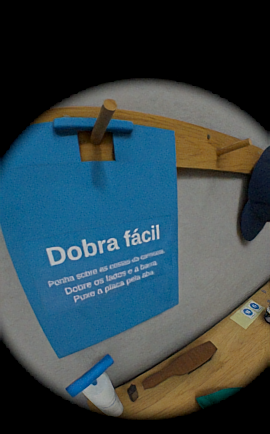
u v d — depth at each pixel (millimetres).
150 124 181
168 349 436
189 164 232
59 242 163
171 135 196
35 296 163
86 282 191
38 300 166
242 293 597
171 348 443
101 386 212
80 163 153
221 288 470
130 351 345
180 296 367
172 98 195
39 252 155
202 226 321
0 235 152
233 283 508
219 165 266
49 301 173
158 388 348
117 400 251
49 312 176
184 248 316
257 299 614
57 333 187
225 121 258
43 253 157
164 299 272
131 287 228
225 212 347
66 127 130
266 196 302
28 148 124
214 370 377
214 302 479
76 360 271
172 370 361
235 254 443
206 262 375
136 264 222
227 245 400
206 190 292
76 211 164
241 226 381
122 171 178
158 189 208
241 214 388
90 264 187
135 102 175
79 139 150
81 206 165
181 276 342
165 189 214
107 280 205
